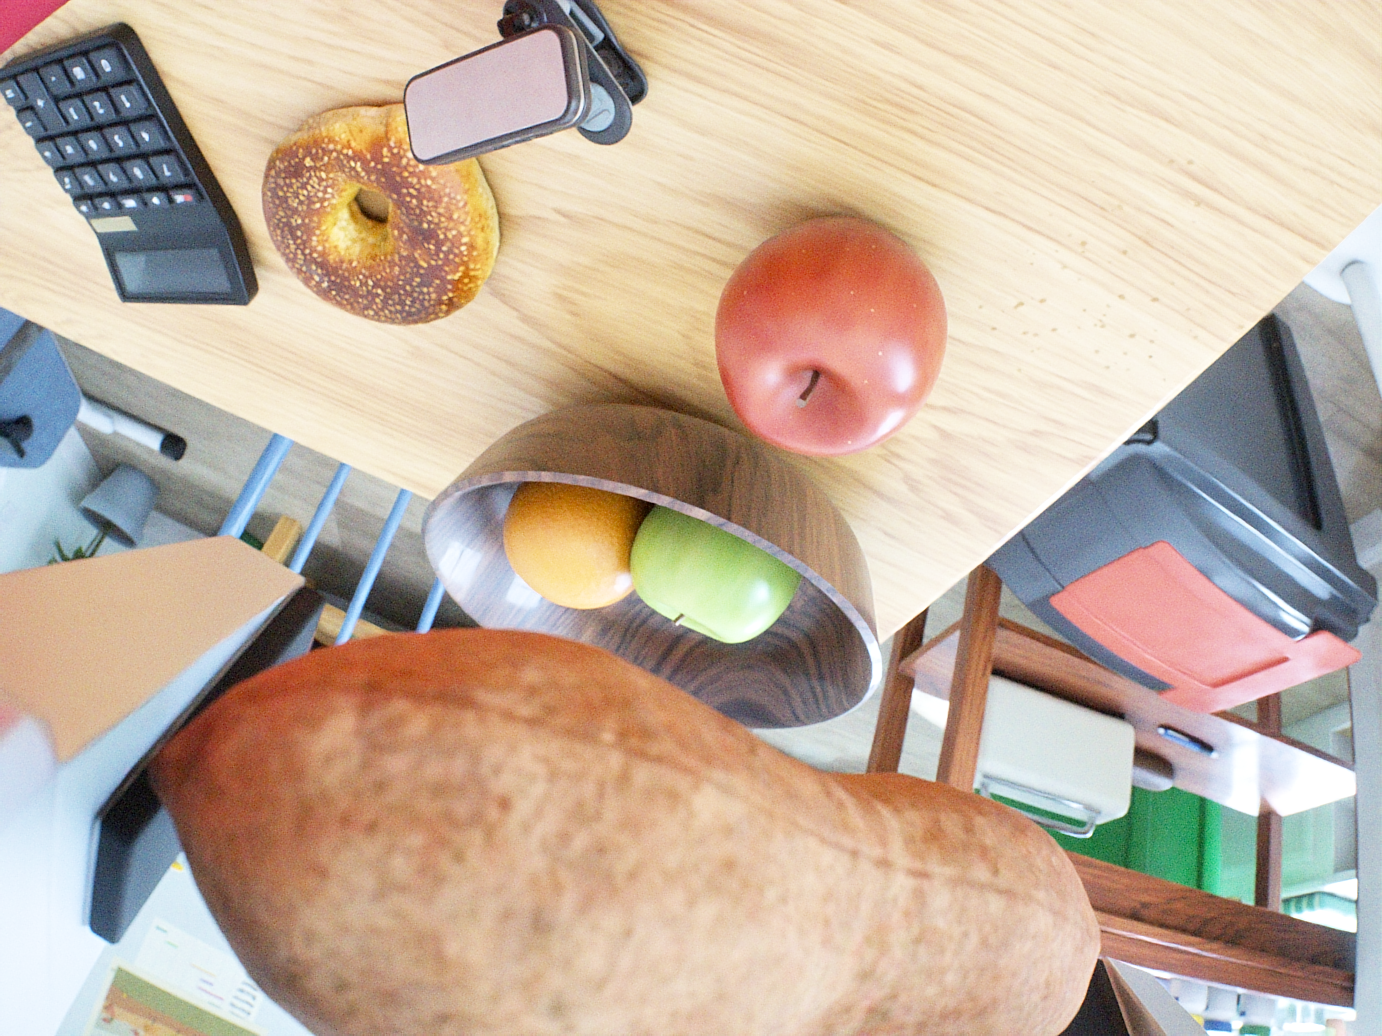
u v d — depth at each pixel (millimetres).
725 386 265
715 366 349
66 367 1899
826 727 2650
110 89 282
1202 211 231
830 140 252
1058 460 336
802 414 263
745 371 251
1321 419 1171
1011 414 324
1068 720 1154
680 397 370
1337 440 1191
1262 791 1298
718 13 227
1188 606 810
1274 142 206
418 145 225
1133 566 806
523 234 317
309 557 2747
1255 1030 946
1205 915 986
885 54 224
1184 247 243
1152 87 207
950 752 993
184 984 2228
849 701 390
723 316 252
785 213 279
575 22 231
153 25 268
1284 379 991
